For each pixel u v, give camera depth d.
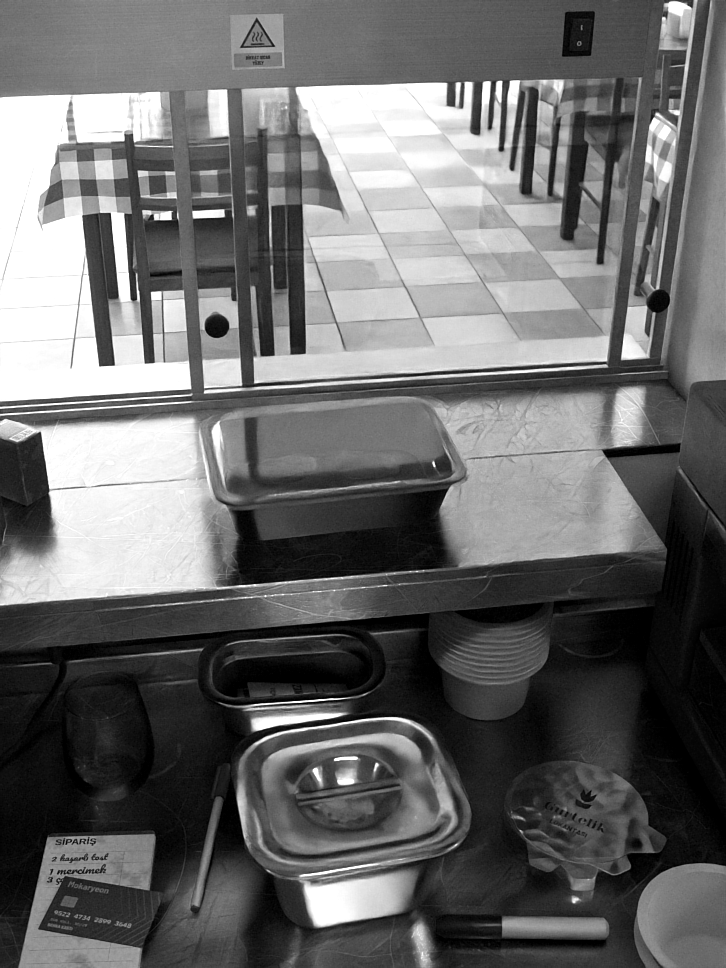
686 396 1.279
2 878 0.991
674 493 1.089
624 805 1.042
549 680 1.210
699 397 1.020
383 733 1.003
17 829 1.037
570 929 0.932
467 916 0.939
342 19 0.911
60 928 0.938
